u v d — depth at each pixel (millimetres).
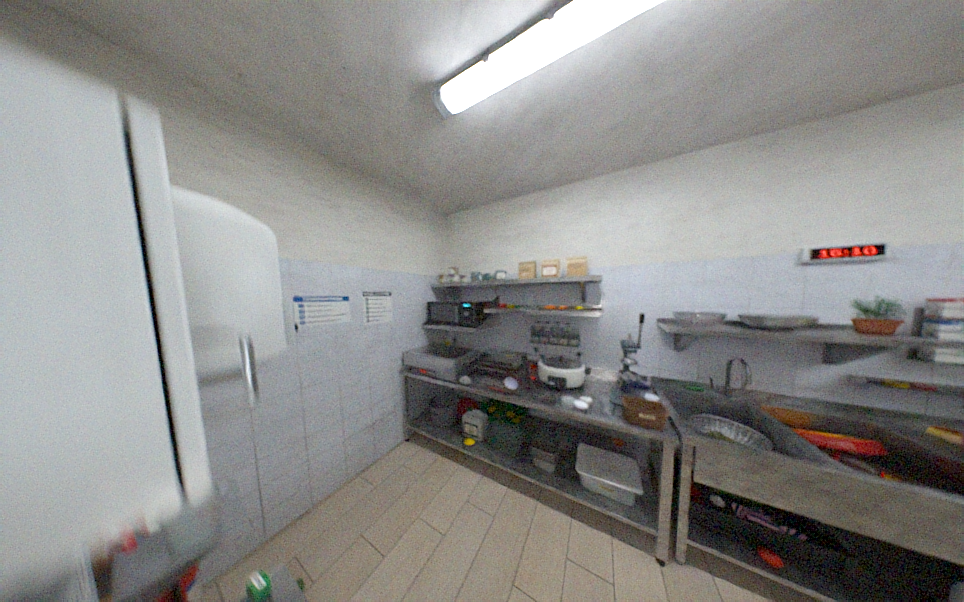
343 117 1023
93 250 122
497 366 1533
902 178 966
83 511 122
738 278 1245
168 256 144
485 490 1364
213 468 936
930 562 866
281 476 1141
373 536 1107
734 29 697
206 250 430
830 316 1095
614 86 884
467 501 1293
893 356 1015
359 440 1513
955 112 895
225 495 626
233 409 187
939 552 642
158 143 140
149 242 138
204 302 429
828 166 1060
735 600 864
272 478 1109
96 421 124
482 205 2022
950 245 924
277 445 1123
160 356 155
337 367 1372
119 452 130
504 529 1135
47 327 112
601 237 1570
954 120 897
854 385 1077
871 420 1013
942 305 910
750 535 937
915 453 862
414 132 1120
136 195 142
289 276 1148
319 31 693
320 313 1277
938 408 970
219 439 949
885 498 681
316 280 1258
